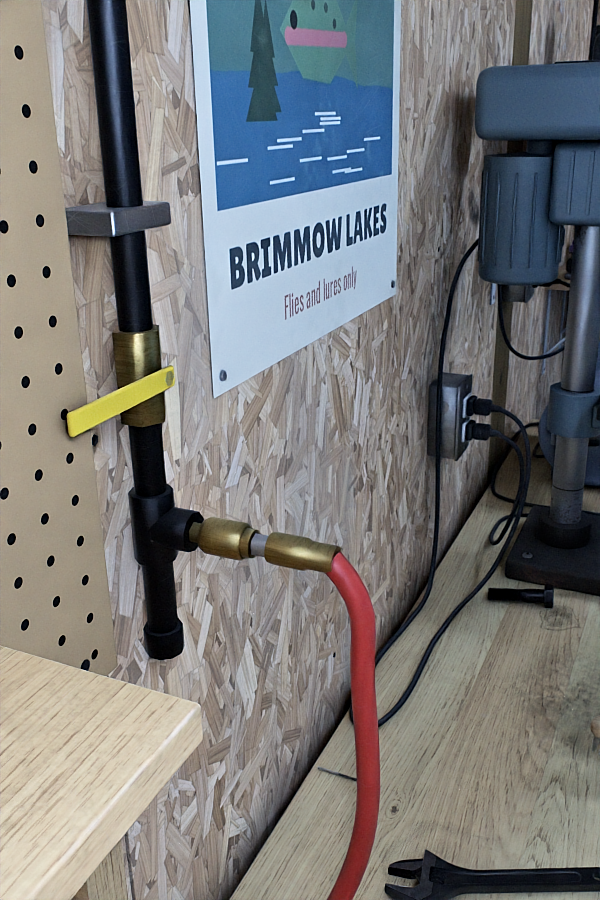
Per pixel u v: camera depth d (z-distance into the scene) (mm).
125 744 329
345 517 1020
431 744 997
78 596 498
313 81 785
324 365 901
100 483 576
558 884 802
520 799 914
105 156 495
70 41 495
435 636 1189
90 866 293
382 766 965
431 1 1058
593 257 1212
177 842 742
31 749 328
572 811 897
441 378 1255
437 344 1286
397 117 998
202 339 671
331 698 1059
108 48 472
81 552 495
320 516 946
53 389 455
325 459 938
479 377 1572
